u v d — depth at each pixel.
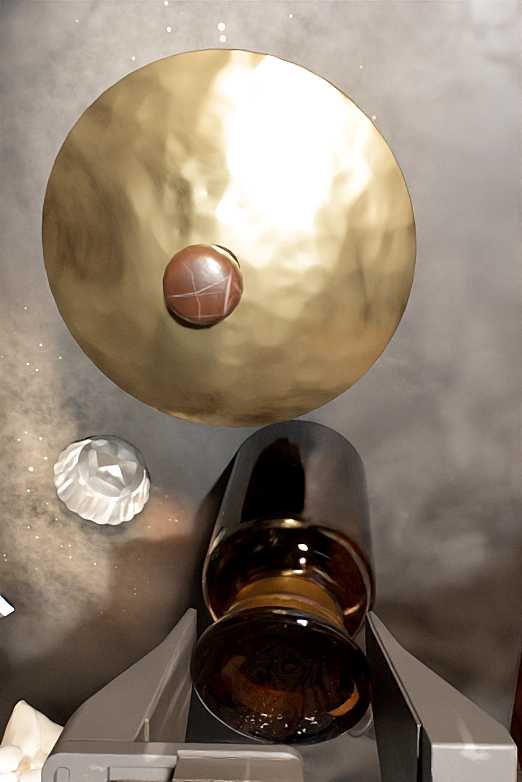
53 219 0.217
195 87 0.195
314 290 0.205
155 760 0.146
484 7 0.244
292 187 0.194
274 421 0.239
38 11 0.261
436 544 0.336
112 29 0.261
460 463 0.317
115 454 0.336
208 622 0.373
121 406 0.325
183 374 0.225
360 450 0.320
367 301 0.212
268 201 0.195
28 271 0.303
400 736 0.176
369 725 0.360
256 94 0.193
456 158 0.265
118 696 0.171
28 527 0.360
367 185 0.200
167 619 0.375
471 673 0.366
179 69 0.196
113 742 0.151
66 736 0.153
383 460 0.321
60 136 0.279
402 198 0.204
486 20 0.246
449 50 0.251
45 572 0.371
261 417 0.237
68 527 0.357
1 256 0.302
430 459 0.318
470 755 0.151
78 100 0.272
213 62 0.194
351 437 0.318
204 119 0.194
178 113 0.195
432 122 0.261
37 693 0.410
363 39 0.252
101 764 0.146
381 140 0.199
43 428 0.335
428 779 0.153
